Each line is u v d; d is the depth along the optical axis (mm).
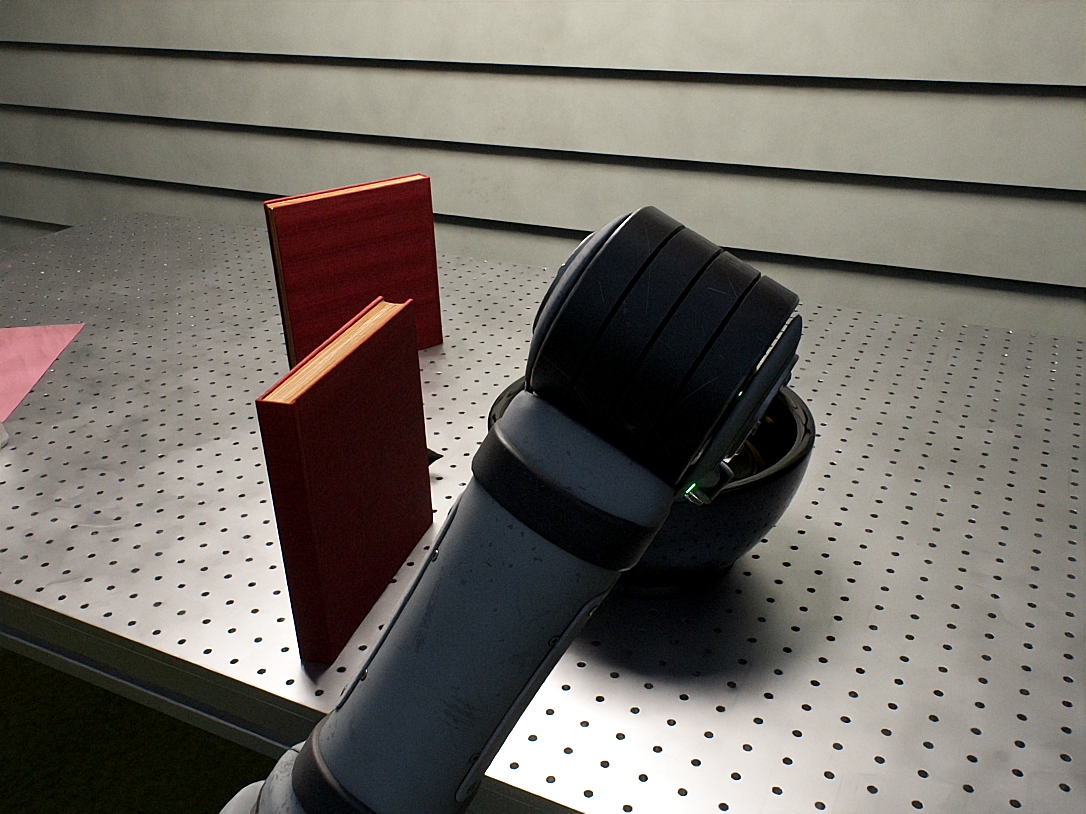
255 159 1834
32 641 833
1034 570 783
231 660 708
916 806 584
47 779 1657
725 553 705
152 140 1934
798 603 747
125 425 1044
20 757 1702
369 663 312
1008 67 1222
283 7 1671
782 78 1359
